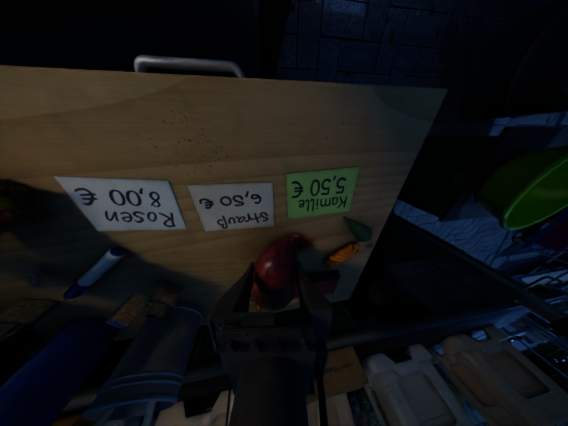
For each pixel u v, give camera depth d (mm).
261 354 109
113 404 166
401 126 167
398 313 727
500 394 529
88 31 358
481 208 763
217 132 141
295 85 132
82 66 386
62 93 112
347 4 598
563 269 2497
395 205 1266
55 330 266
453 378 668
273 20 188
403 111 159
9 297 209
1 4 121
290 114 143
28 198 145
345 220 227
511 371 581
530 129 548
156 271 228
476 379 604
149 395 181
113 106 120
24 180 137
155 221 180
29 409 180
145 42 382
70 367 216
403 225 888
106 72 110
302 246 250
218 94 127
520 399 508
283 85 130
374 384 585
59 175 140
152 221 180
